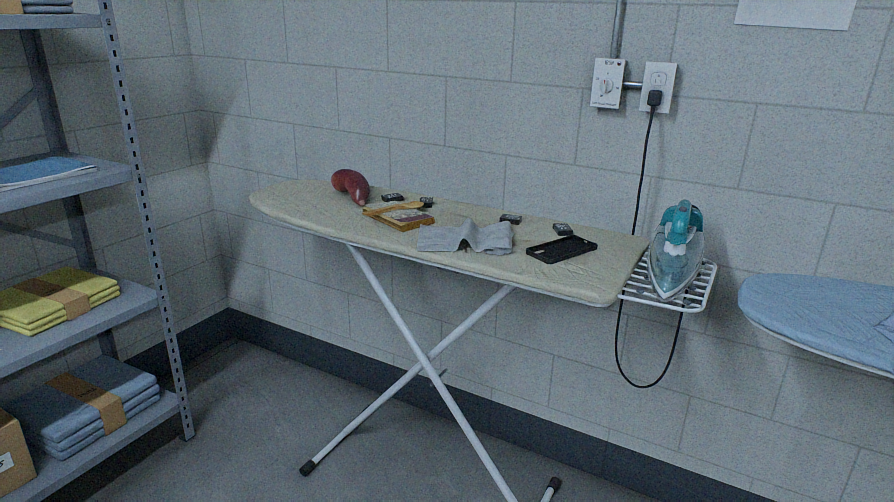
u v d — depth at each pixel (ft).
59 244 6.147
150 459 6.286
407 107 5.798
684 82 4.496
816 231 4.399
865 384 4.594
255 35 6.446
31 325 5.065
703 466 5.538
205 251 7.851
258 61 6.553
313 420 6.927
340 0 5.758
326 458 6.355
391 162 6.123
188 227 7.529
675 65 4.349
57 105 5.729
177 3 6.744
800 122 4.212
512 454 6.472
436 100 5.611
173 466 6.199
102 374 6.264
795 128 4.240
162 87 6.800
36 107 5.681
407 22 5.480
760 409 5.078
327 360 7.737
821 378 4.741
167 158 7.053
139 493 5.852
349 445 6.549
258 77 6.635
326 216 4.986
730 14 4.198
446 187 5.892
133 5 6.302
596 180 5.102
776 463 5.173
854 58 3.935
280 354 8.198
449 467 6.270
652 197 4.914
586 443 6.117
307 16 6.017
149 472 6.113
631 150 4.867
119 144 6.491
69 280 5.730
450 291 6.322
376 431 6.773
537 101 5.122
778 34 4.098
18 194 4.581
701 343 5.137
